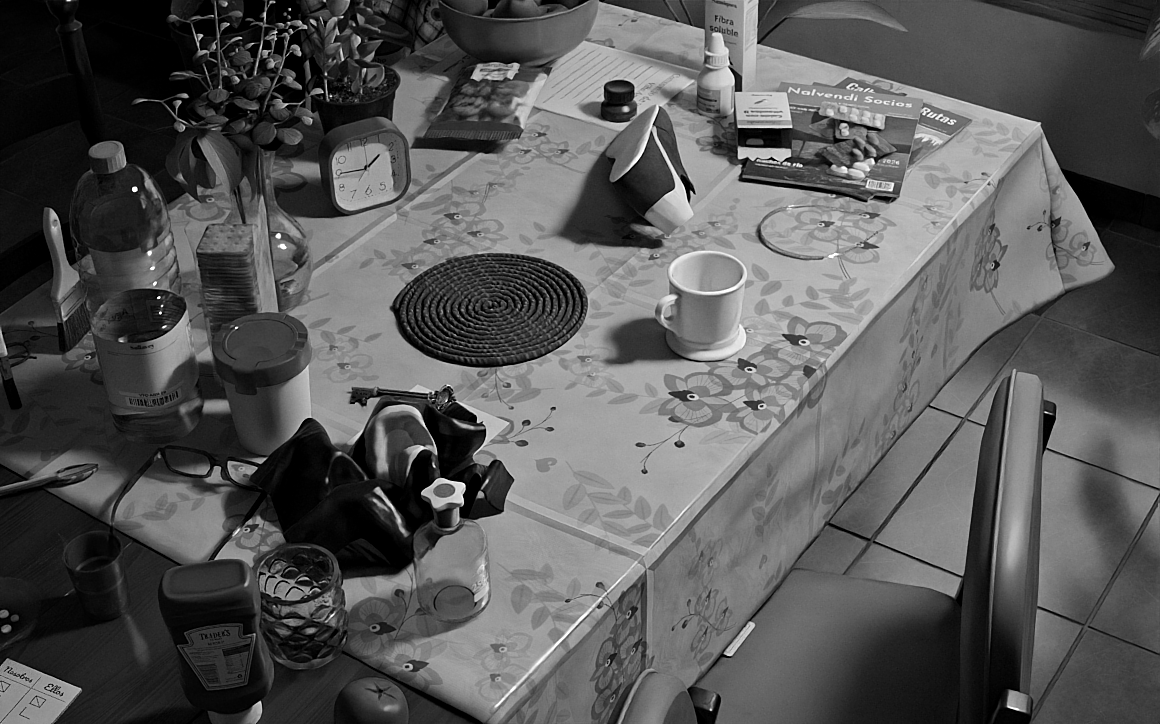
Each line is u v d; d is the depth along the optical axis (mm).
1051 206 2356
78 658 1535
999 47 3522
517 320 1947
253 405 1726
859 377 1995
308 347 1731
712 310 1852
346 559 1618
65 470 1740
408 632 1557
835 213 2139
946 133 2289
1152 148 3431
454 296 1993
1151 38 2881
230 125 1827
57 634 1560
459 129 2288
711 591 1808
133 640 1554
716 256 1904
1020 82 3536
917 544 2748
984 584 1498
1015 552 1504
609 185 2206
